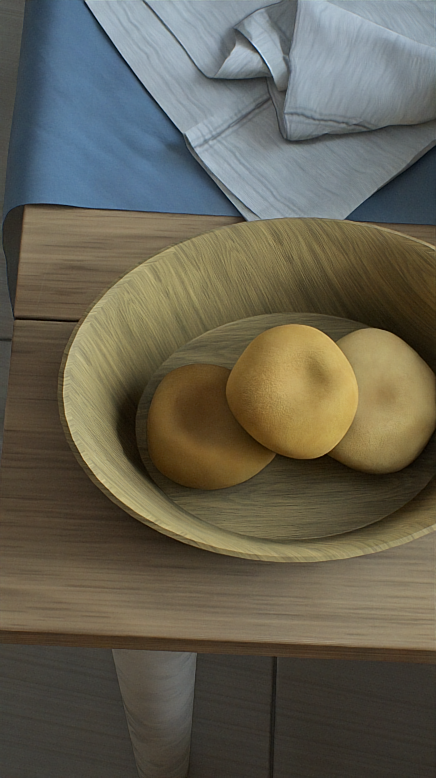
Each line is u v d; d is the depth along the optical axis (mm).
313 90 1070
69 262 1055
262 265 1012
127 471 978
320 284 1023
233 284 1018
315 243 1003
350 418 961
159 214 1066
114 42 1101
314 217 997
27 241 1059
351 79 1072
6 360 1844
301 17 1083
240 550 931
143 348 1011
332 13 1083
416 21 1101
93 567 993
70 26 1103
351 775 1705
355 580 992
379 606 987
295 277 1020
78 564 993
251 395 950
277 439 950
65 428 953
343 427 959
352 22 1081
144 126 1085
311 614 985
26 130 1084
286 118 1066
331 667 1740
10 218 1143
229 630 982
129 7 1109
